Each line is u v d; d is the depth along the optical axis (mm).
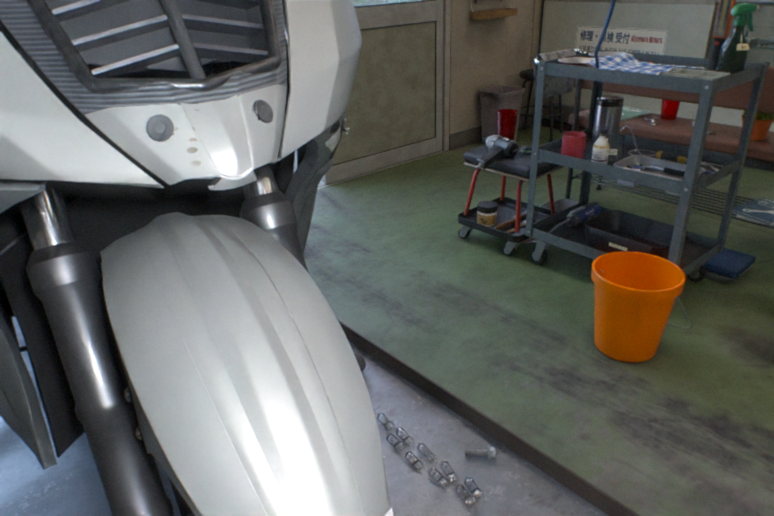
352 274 2424
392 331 2038
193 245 399
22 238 539
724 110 3446
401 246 2648
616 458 1489
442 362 1871
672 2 3474
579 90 2773
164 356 340
